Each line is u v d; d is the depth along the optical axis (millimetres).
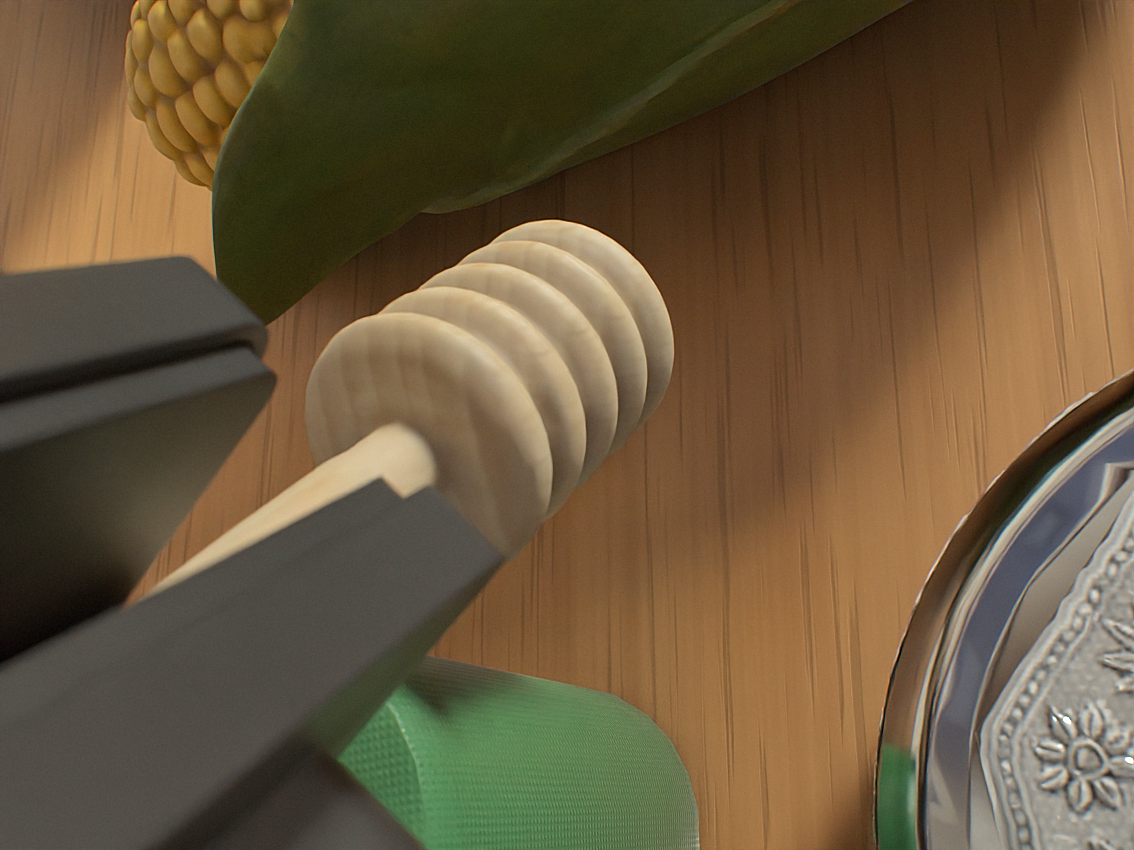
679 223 158
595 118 136
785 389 146
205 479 63
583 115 136
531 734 105
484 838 90
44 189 210
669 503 148
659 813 124
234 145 126
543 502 86
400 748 87
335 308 177
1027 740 93
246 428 63
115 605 67
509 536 87
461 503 87
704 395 150
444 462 85
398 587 50
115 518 57
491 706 102
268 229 134
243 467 177
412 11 121
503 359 87
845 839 130
